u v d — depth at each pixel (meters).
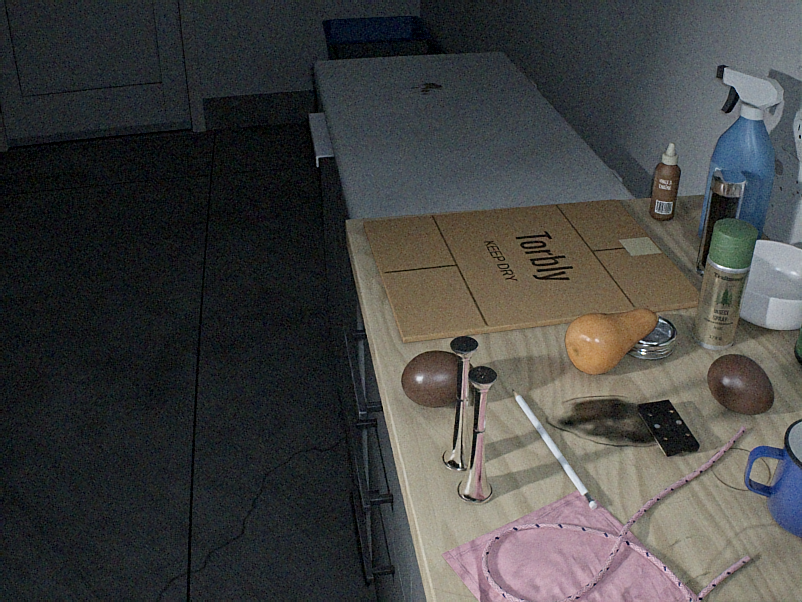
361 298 1.112
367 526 1.757
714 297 0.959
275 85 3.979
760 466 0.822
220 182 3.528
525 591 0.701
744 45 1.237
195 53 3.815
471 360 0.979
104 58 3.773
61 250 3.056
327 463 2.127
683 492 0.796
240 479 2.077
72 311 2.710
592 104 1.902
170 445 2.177
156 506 1.993
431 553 0.740
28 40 3.659
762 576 0.705
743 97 1.082
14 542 1.878
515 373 0.958
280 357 2.502
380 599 1.575
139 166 3.688
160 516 1.966
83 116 3.891
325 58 3.950
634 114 1.680
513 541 0.749
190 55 3.816
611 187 1.485
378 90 1.917
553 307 1.056
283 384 2.395
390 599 1.358
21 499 1.997
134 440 2.191
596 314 0.939
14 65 3.698
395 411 0.904
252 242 3.089
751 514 0.768
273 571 1.834
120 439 2.193
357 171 1.540
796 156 1.130
